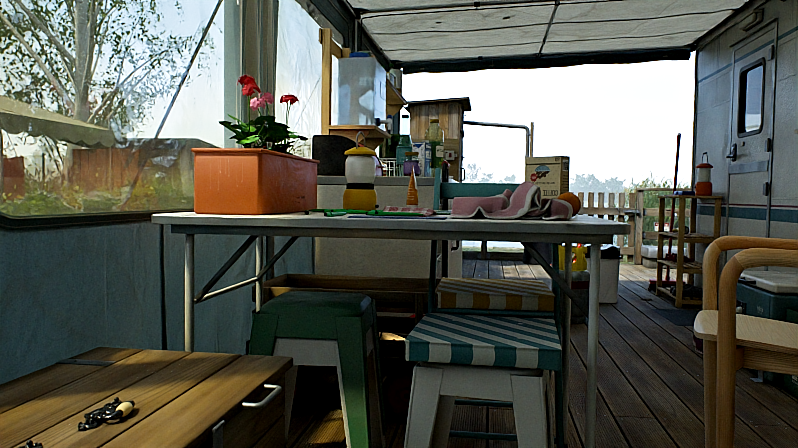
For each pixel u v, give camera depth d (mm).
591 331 1415
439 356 1335
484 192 2126
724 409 1438
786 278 2795
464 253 7683
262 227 1483
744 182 4101
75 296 1389
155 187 6686
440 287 1865
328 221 1394
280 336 1584
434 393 1368
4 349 1183
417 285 2513
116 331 1537
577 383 2642
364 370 1562
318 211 1803
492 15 4073
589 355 1420
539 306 1743
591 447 1425
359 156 1897
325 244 2704
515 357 1304
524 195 1459
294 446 1939
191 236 1539
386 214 1512
